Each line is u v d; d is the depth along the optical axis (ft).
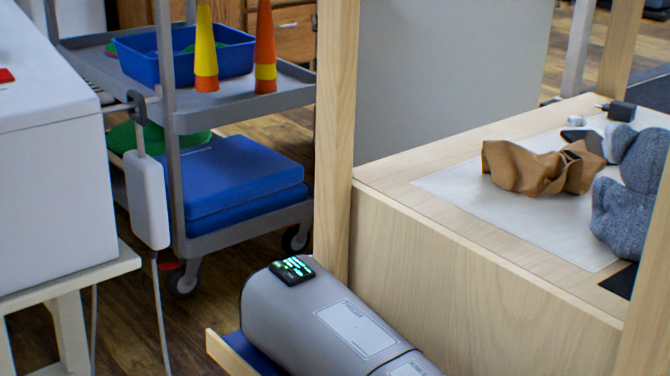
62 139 2.355
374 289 4.494
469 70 7.192
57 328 5.322
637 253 3.604
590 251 3.769
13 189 2.313
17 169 2.298
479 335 3.885
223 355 4.256
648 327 2.914
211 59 6.117
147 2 10.072
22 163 2.301
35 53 2.508
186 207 6.393
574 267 3.634
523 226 3.984
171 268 6.500
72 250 2.524
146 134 7.827
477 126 7.465
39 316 6.448
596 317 3.273
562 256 3.718
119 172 7.775
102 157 2.467
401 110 7.330
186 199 6.428
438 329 4.130
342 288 4.111
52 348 6.070
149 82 6.605
